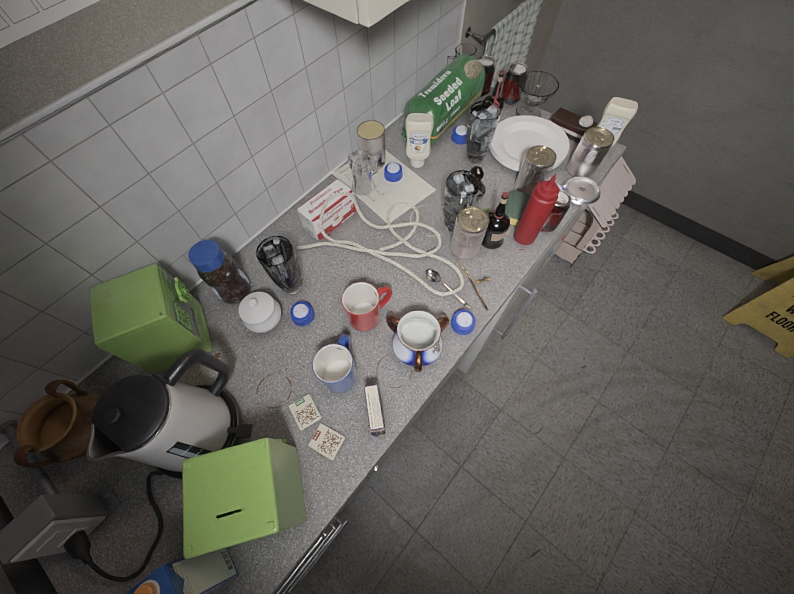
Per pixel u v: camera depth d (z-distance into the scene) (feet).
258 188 2.901
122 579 2.076
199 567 1.808
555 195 2.535
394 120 3.763
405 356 2.513
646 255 6.354
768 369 5.400
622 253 6.392
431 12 3.263
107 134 1.902
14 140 1.641
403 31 3.131
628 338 5.700
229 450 1.819
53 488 2.229
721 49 4.581
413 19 3.140
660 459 4.928
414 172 3.439
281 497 1.829
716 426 5.082
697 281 6.090
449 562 4.515
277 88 2.513
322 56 2.644
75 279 2.208
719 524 4.575
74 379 2.613
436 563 4.516
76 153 1.847
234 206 2.820
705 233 6.256
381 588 4.428
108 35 1.703
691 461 4.901
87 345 2.534
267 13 2.171
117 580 2.064
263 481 1.750
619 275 6.200
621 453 4.980
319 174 3.366
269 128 2.652
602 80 5.679
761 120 4.798
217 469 1.783
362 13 1.567
